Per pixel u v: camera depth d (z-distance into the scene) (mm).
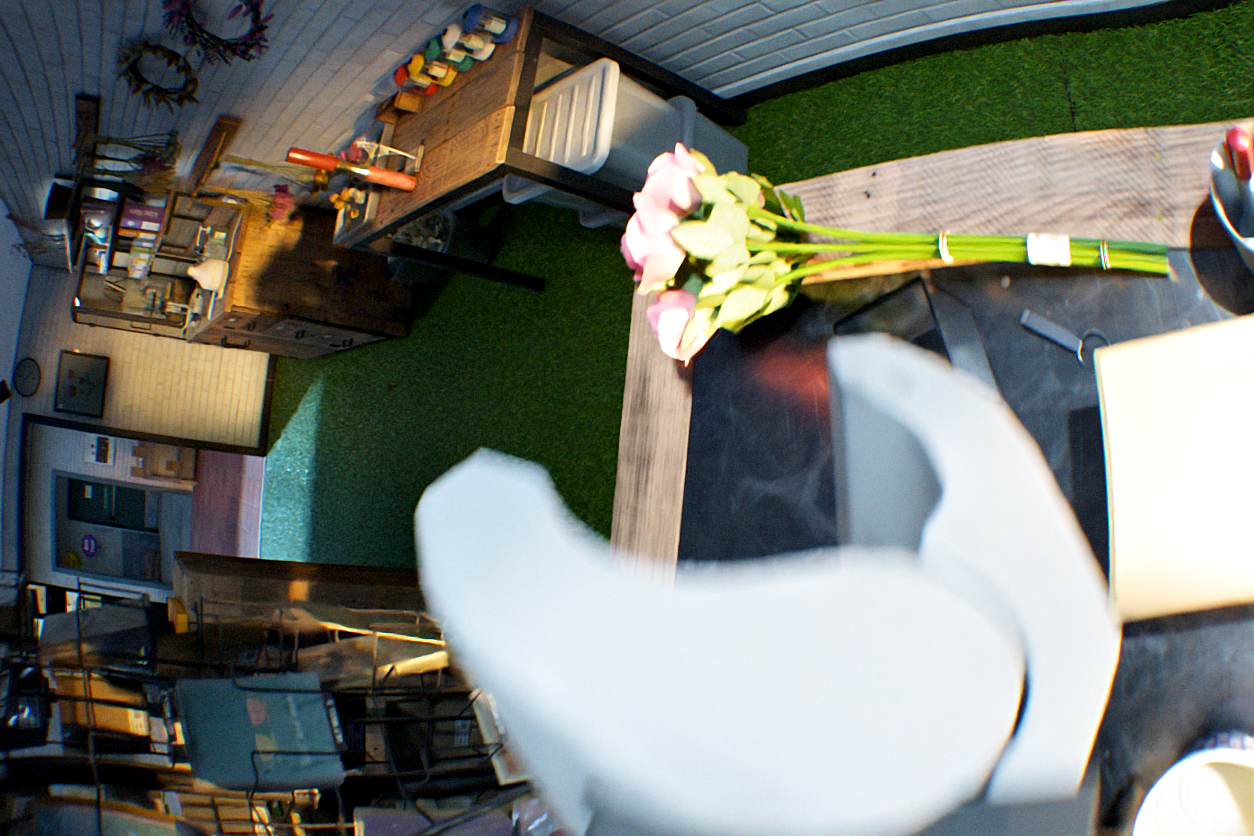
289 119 2195
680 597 107
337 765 695
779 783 80
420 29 1689
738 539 682
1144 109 1157
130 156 2293
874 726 84
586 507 2330
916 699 85
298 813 965
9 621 549
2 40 1379
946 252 505
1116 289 446
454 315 3122
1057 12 1212
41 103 1698
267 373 5222
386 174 1766
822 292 644
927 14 1415
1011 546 101
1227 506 284
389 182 1780
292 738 694
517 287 2774
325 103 2093
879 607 98
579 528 2335
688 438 743
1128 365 340
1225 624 351
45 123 1835
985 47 1457
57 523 9716
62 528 9791
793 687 91
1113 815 381
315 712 726
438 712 1191
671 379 770
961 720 81
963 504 110
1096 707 75
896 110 1648
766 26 1604
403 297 3421
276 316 3031
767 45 1689
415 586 2089
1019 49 1386
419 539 3125
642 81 1948
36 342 3870
